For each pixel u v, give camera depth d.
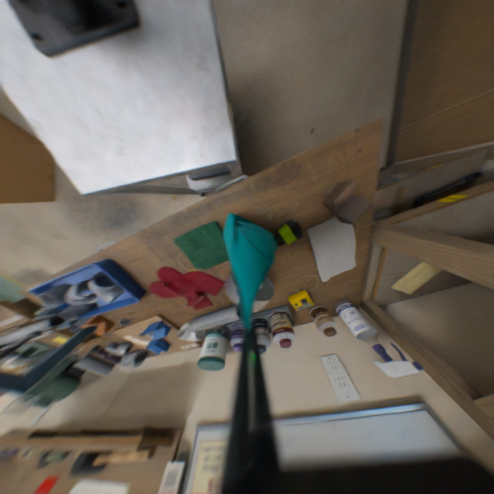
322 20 0.611
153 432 0.398
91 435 0.454
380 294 0.469
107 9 0.152
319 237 0.345
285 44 0.650
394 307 0.493
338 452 0.283
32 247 1.250
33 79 0.186
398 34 0.633
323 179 0.276
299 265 0.399
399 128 0.787
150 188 0.447
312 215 0.317
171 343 0.624
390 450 0.261
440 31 0.529
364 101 0.765
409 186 0.538
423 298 0.478
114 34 0.167
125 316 0.525
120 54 0.177
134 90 0.196
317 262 0.388
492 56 0.447
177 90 0.198
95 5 0.150
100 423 0.534
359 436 0.290
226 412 0.423
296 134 0.847
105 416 0.552
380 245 0.347
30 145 0.755
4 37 0.165
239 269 0.122
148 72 0.187
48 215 1.087
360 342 0.446
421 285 0.449
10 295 1.621
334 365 0.416
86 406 0.627
